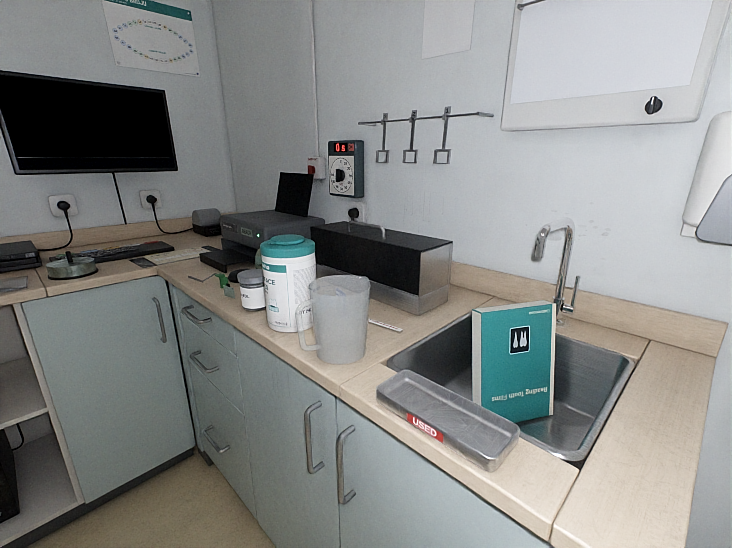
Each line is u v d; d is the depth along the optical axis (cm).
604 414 54.5
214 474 152.2
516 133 87.2
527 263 92.3
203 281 107.1
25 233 142.3
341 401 69.4
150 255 137.6
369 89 115.5
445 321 84.6
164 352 136.4
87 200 153.3
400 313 88.8
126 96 146.1
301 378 78.6
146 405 136.3
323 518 86.4
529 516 40.4
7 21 127.5
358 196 125.2
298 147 147.9
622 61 66.0
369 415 57.3
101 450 129.0
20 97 126.1
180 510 137.2
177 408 145.1
